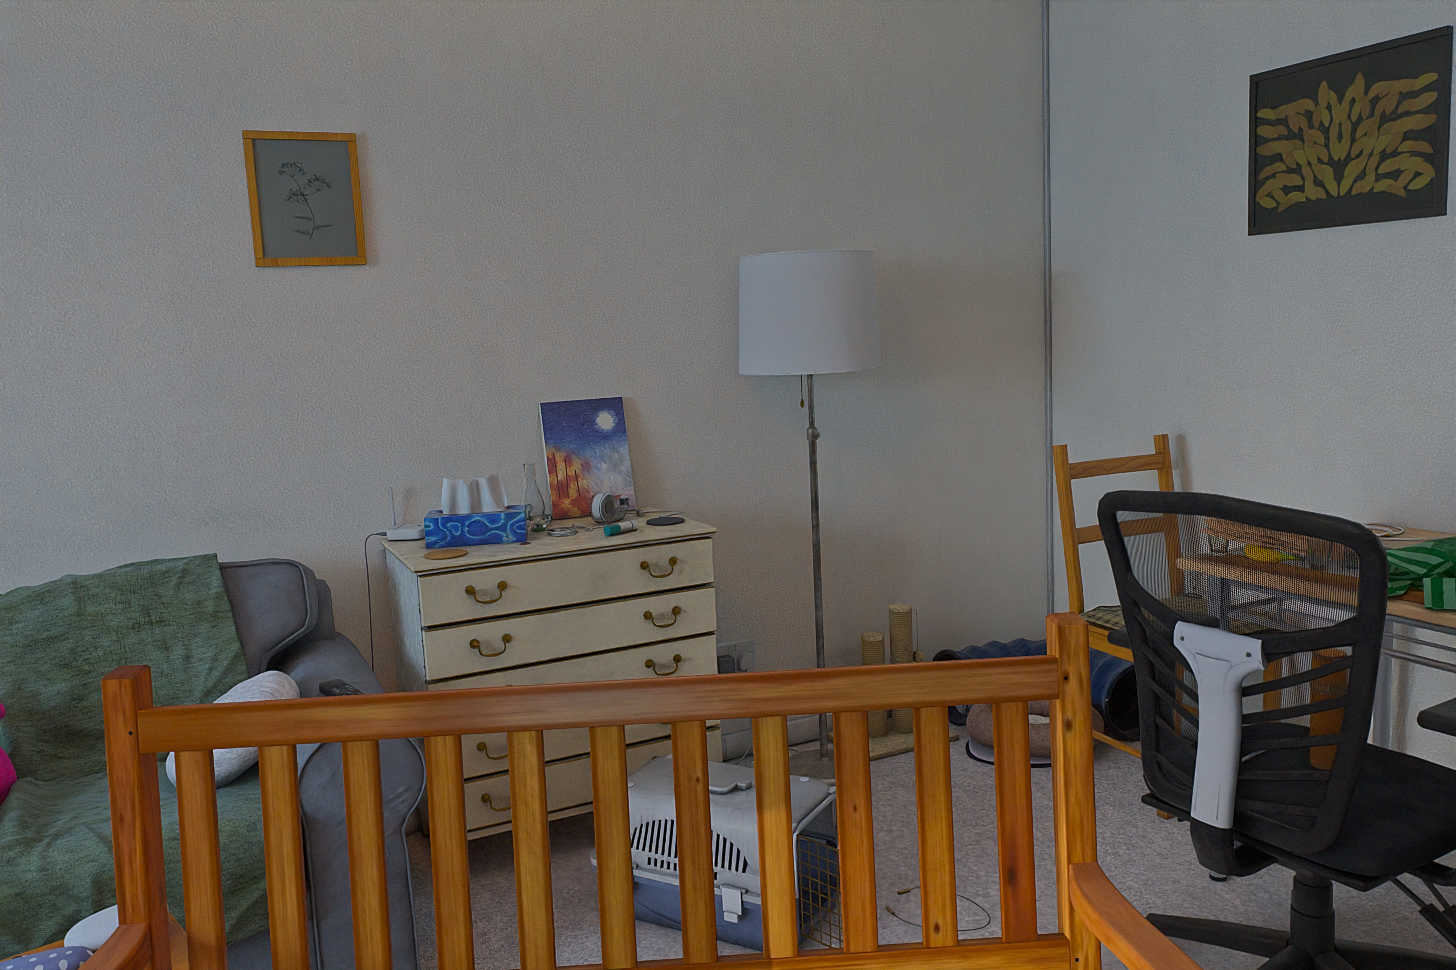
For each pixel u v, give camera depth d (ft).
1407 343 9.054
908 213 11.767
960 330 12.199
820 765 10.960
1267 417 10.282
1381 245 9.166
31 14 8.325
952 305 12.121
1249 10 10.031
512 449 10.206
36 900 6.284
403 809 7.240
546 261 10.169
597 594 9.067
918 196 11.799
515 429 10.200
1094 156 11.840
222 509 9.218
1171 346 11.183
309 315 9.356
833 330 9.888
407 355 9.727
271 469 9.348
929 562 12.329
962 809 10.028
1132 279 11.545
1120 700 12.032
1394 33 8.900
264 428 9.293
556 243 10.192
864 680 4.504
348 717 4.434
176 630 8.098
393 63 9.442
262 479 9.326
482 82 9.770
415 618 8.720
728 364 11.049
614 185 10.371
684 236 10.717
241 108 8.985
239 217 9.057
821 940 7.682
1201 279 10.781
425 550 9.042
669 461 10.882
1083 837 4.559
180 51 8.763
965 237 12.106
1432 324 8.861
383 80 9.422
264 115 9.061
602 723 4.472
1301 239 9.799
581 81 10.143
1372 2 9.032
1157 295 11.276
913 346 11.959
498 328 10.043
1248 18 10.048
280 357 9.292
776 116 11.006
